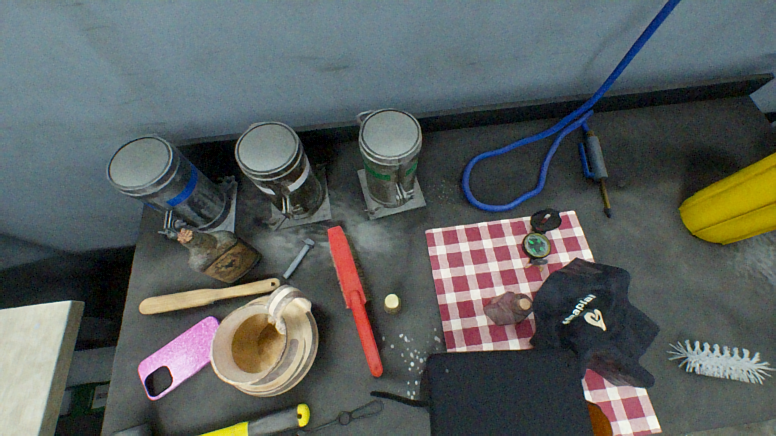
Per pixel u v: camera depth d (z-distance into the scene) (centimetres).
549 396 42.6
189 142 70.2
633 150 75.0
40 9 45.8
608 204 67.8
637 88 74.7
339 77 64.3
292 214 57.8
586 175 71.3
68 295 126.4
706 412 54.3
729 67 77.1
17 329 55.3
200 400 56.0
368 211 65.9
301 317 52.8
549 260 64.5
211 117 69.8
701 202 64.0
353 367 57.7
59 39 50.0
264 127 53.7
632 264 64.4
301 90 66.1
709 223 63.0
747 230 59.3
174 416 55.1
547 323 59.3
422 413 54.8
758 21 65.2
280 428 52.0
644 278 63.3
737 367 56.4
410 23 55.4
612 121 78.4
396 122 53.8
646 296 62.0
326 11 51.5
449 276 63.5
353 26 54.5
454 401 39.6
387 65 63.1
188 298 59.4
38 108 61.6
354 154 75.6
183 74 58.9
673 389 55.7
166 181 51.4
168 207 56.0
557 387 43.3
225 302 62.5
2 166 75.6
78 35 49.9
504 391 41.5
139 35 51.1
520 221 67.9
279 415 52.7
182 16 49.3
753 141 75.6
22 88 57.1
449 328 59.7
